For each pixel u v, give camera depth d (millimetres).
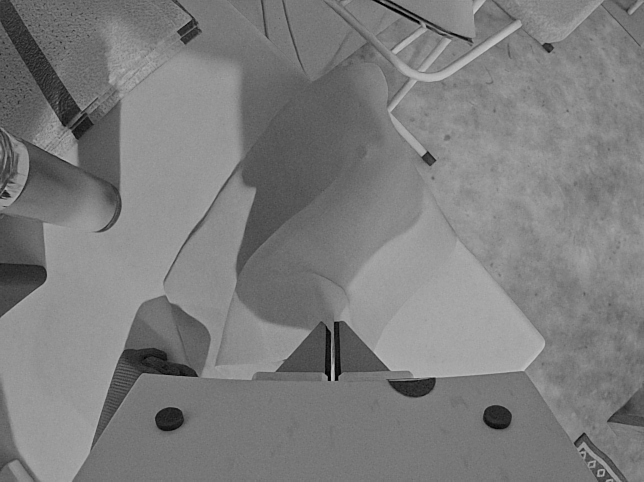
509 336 268
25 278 237
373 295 228
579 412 1130
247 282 171
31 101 256
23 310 259
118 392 211
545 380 1141
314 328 148
